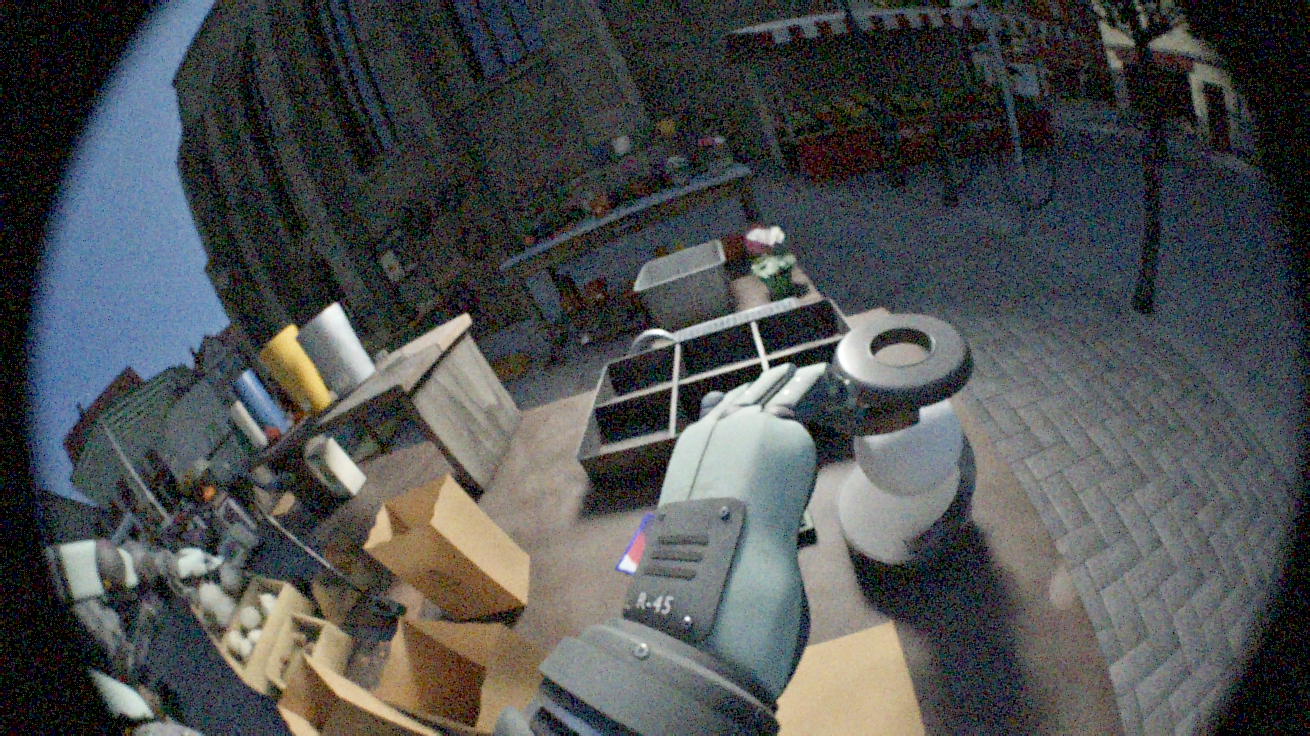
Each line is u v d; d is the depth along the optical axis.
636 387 0.713
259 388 0.686
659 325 1.397
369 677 0.354
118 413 1.139
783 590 0.088
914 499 0.311
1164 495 0.546
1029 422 1.073
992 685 0.177
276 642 0.362
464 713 0.242
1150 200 0.750
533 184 2.599
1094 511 0.707
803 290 1.336
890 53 5.264
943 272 2.073
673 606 0.090
